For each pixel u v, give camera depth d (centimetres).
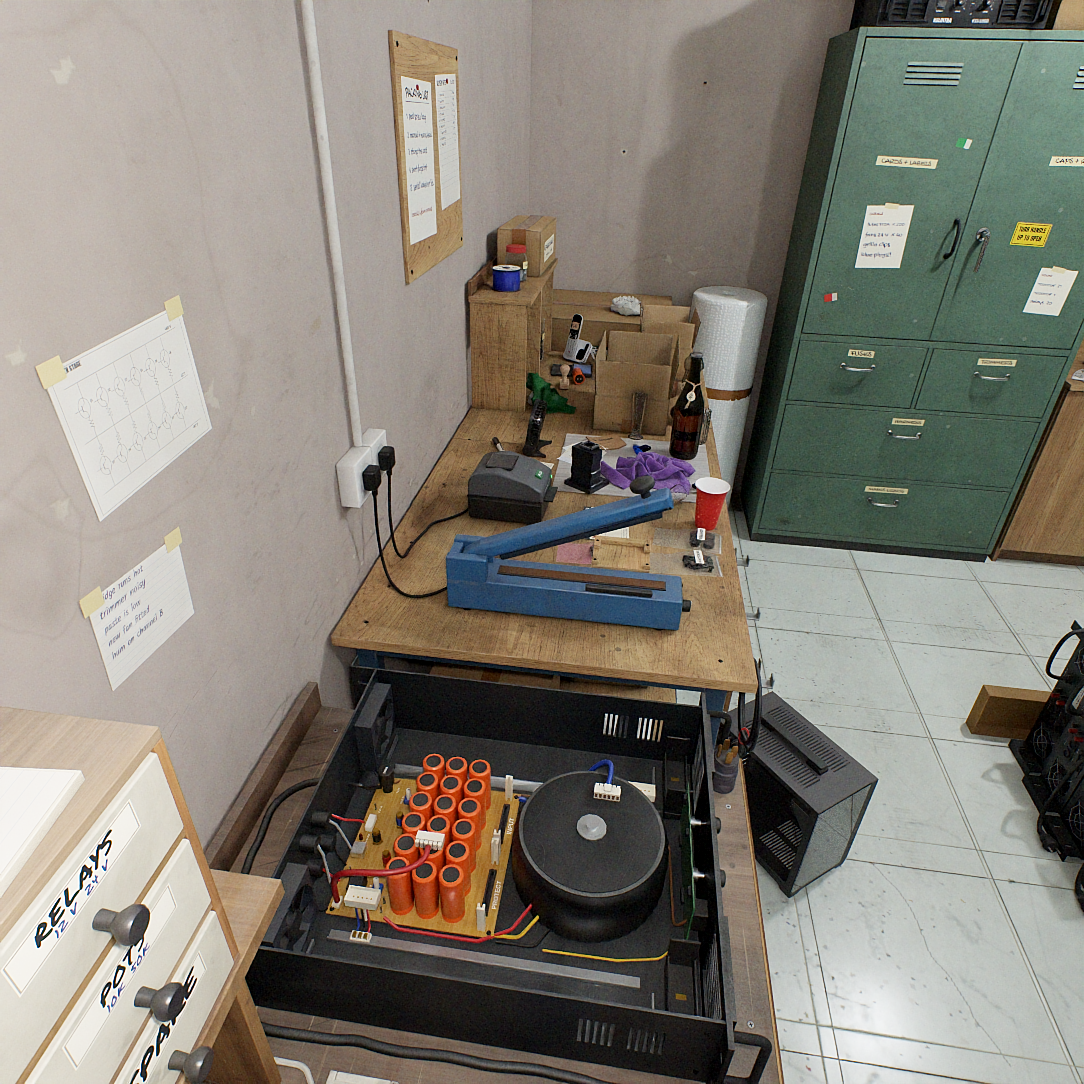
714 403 313.3
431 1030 82.0
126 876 38.8
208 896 47.5
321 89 106.5
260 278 98.4
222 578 96.1
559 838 92.8
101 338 70.1
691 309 307.5
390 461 141.5
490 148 230.7
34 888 32.6
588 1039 78.6
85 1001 36.5
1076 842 195.0
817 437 302.1
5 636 62.2
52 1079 34.6
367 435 141.5
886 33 229.6
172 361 81.0
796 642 270.9
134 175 72.4
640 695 214.4
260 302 99.0
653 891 90.2
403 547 159.9
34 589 64.8
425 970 88.5
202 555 90.9
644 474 189.1
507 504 167.4
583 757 118.0
